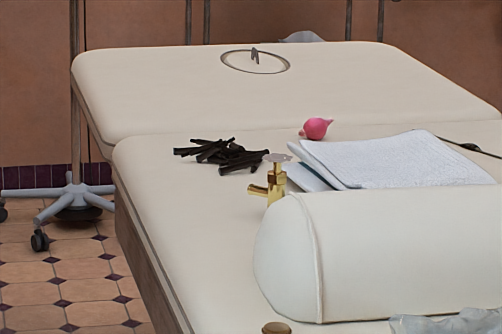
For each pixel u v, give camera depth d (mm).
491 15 4112
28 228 3640
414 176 1600
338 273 1301
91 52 2544
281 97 2220
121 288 3233
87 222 3701
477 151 1923
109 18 3812
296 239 1316
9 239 3548
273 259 1333
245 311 1332
